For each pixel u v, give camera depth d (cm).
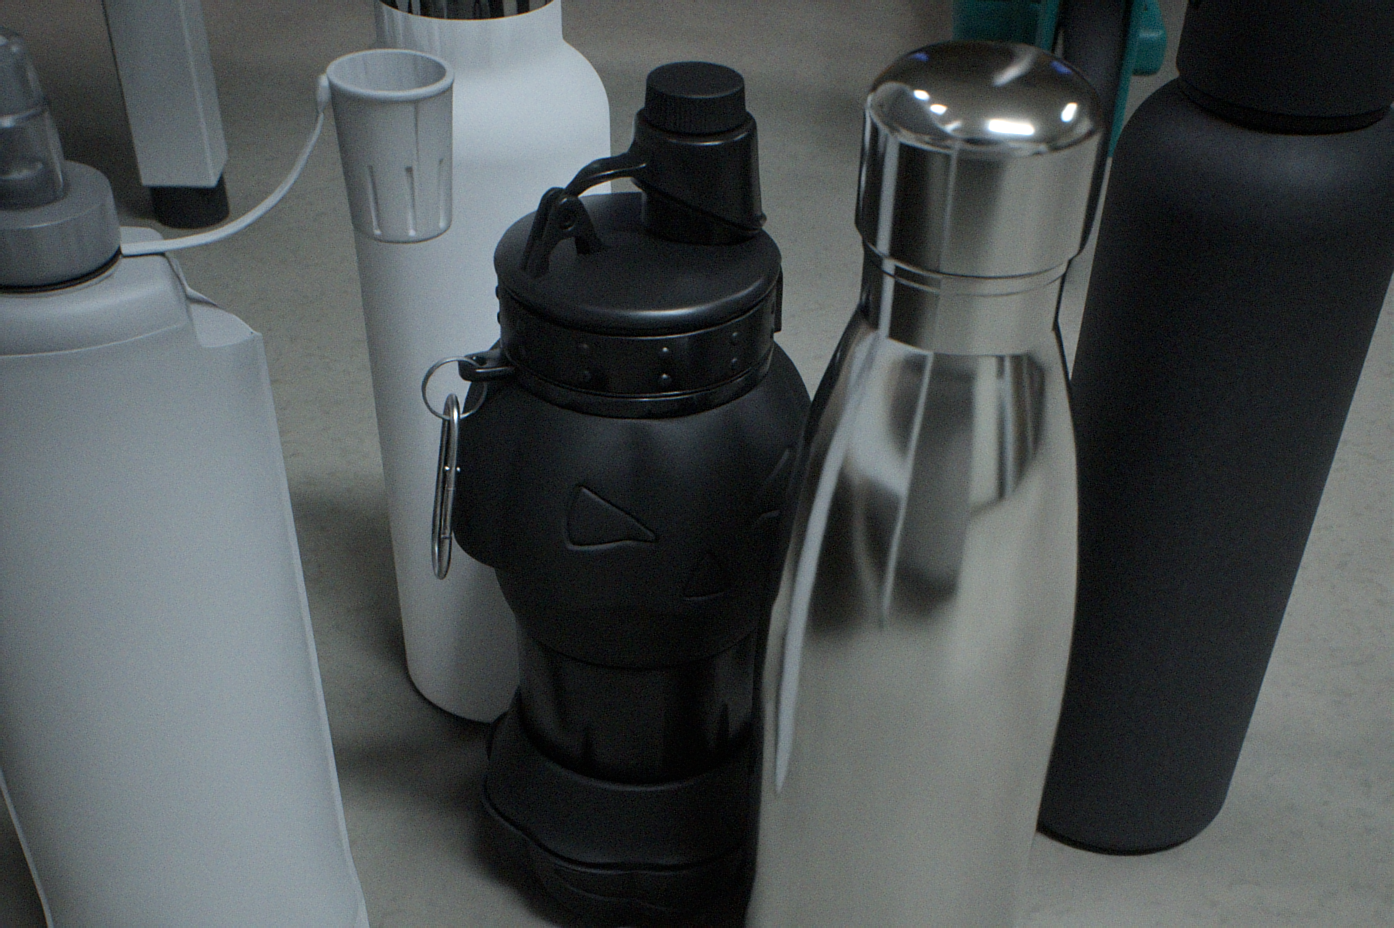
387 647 60.6
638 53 102.7
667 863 48.5
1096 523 46.9
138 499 35.5
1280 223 39.7
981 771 37.4
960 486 33.1
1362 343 43.0
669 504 40.3
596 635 43.7
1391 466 71.6
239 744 40.8
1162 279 41.7
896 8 109.9
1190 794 52.5
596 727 46.5
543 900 51.9
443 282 46.5
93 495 35.1
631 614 42.9
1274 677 61.0
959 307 31.3
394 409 50.3
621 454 40.1
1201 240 40.5
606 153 46.9
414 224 34.6
